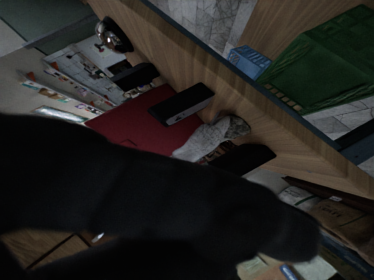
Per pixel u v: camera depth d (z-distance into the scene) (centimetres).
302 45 41.2
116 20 25.7
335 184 18.5
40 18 127.7
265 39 57.2
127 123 36.0
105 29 27.1
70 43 140.1
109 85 223.1
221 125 21.7
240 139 31.5
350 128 80.0
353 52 31.9
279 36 52.7
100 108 263.6
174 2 95.8
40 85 149.8
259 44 60.8
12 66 134.0
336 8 37.4
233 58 71.9
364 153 19.0
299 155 19.0
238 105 19.6
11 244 137.1
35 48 129.6
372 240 84.2
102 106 268.8
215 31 91.4
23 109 186.0
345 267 150.8
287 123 16.7
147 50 27.1
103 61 138.7
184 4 91.2
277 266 854.1
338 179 17.1
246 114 20.1
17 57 129.3
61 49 141.2
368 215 98.0
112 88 233.4
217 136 21.8
